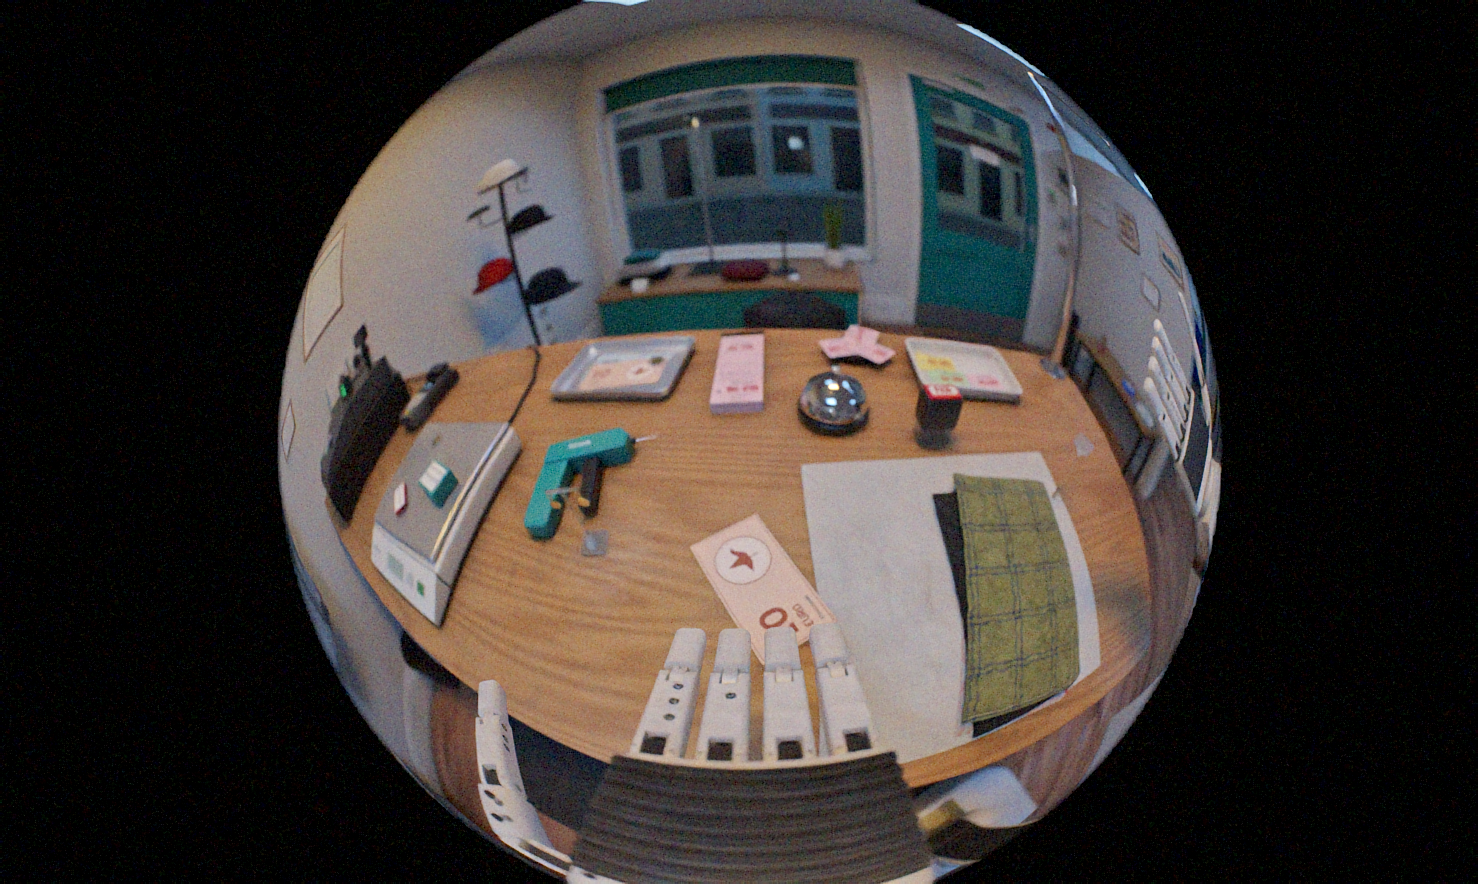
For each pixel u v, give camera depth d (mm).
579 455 397
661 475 402
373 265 535
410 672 679
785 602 289
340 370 492
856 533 331
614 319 2250
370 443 455
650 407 488
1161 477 1139
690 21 816
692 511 366
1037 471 351
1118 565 226
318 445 380
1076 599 225
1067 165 206
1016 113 865
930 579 287
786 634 151
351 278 402
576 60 987
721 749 83
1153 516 989
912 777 159
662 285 2159
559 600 298
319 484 377
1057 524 278
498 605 288
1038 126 863
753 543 333
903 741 187
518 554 334
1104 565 237
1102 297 1460
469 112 520
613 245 2360
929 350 529
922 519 332
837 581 299
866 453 401
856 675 116
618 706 227
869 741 80
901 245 2113
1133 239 666
